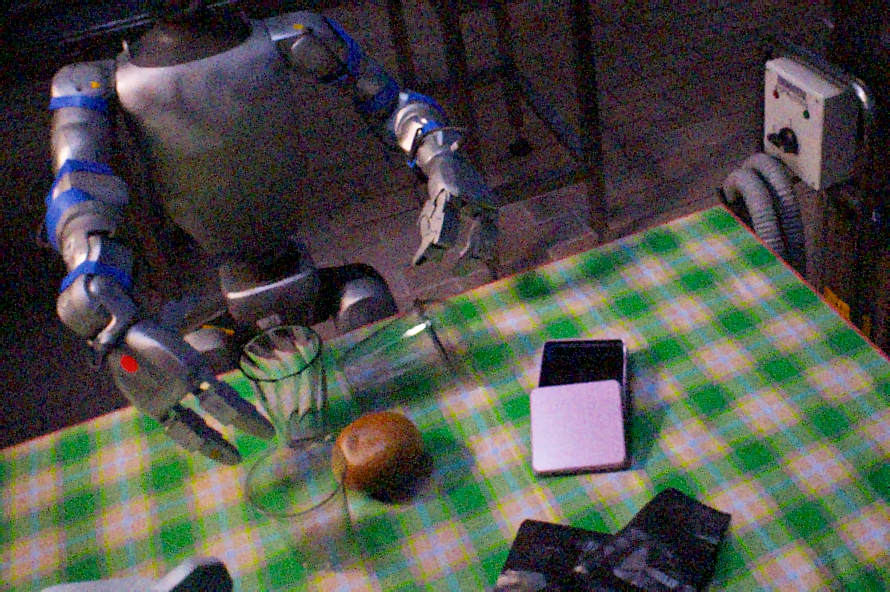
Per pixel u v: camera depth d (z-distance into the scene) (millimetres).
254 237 1350
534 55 3697
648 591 897
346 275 1493
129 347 944
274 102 1264
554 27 3888
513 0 2165
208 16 1230
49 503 1045
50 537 1007
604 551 927
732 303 1242
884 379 1115
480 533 982
